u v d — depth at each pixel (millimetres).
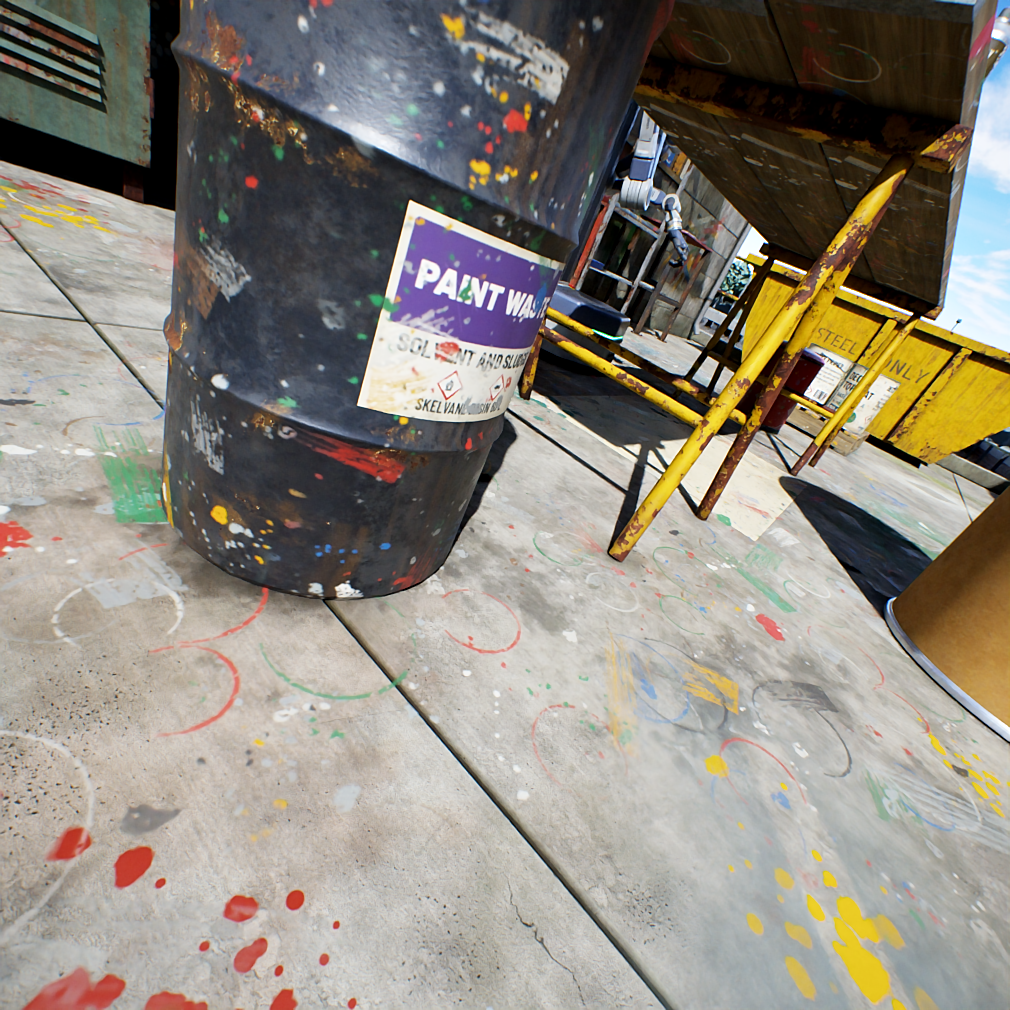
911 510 2500
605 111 412
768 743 654
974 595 980
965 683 958
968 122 736
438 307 418
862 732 757
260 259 390
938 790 708
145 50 1452
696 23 750
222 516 503
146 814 344
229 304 413
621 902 419
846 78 715
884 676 933
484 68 339
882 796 656
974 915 557
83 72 1400
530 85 355
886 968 466
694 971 399
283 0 321
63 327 828
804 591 1119
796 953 443
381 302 402
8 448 565
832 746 701
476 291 425
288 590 539
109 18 1381
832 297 879
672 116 1173
